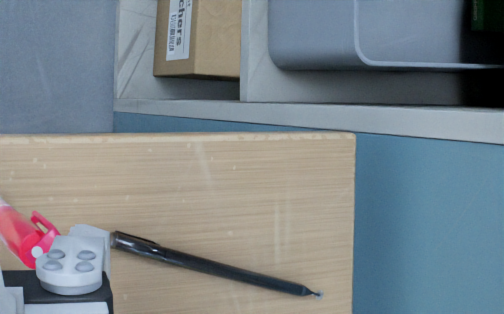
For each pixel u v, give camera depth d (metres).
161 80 1.063
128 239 0.397
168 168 0.418
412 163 0.492
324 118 0.578
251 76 0.712
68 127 1.087
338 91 0.770
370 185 0.530
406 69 0.729
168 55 1.000
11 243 0.254
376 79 0.797
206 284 0.434
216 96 1.115
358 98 0.785
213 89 1.111
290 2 0.678
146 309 0.412
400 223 0.503
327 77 0.762
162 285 0.418
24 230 0.252
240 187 0.445
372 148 0.528
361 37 0.778
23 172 0.369
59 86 1.076
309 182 0.473
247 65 0.711
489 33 0.885
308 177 0.472
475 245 0.444
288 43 0.683
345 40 0.608
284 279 0.459
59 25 1.070
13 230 0.258
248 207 0.449
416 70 0.773
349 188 0.491
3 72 1.022
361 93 0.787
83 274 0.207
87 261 0.213
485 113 0.437
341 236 0.489
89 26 1.098
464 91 0.871
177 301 0.424
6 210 0.298
